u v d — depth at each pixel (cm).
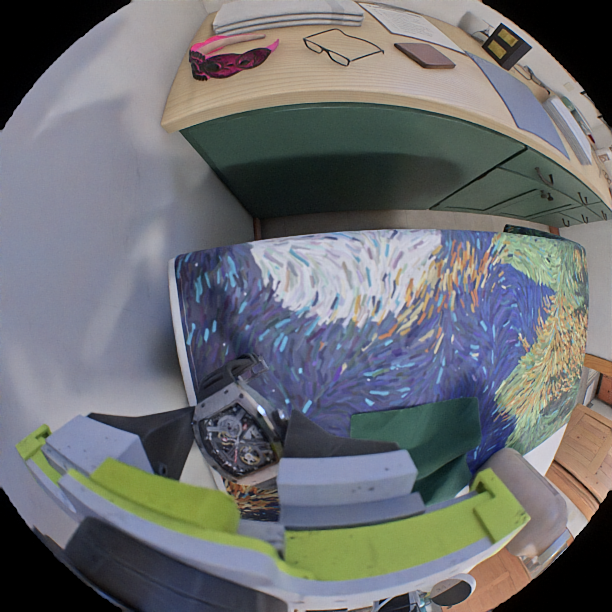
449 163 53.8
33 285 10.5
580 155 21.9
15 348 7.7
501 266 22.2
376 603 13.4
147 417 8.7
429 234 22.0
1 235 5.2
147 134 25.9
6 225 5.6
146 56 15.4
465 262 22.2
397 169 61.6
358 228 117.8
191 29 22.3
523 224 114.3
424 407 23.3
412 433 23.4
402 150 50.0
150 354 29.8
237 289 22.8
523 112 24.9
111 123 16.8
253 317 23.0
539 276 22.0
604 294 60.7
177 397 35.0
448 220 116.2
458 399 23.1
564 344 22.7
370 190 79.7
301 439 8.1
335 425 23.8
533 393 23.4
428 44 23.1
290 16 21.0
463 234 21.9
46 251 12.0
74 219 15.5
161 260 34.6
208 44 22.5
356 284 22.6
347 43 25.7
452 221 116.2
